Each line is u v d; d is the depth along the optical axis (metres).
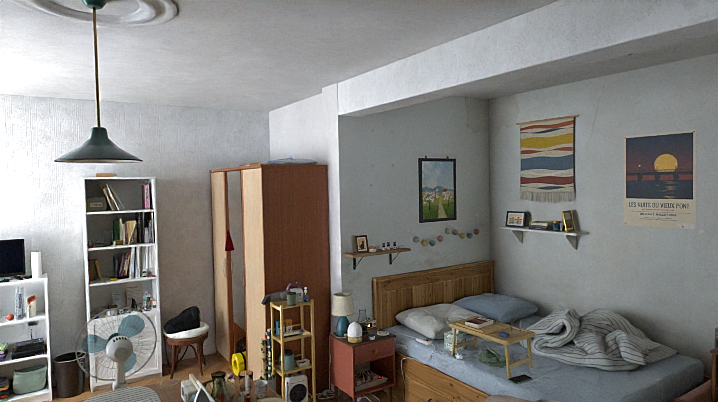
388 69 3.254
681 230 3.370
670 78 3.394
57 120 4.252
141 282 4.630
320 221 3.997
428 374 3.484
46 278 3.961
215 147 5.027
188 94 4.221
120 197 4.515
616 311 3.786
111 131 4.488
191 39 2.629
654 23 1.812
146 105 4.651
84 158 1.907
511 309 4.088
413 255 4.320
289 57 3.047
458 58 2.691
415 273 4.236
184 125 4.850
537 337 3.366
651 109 3.510
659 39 1.882
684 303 3.370
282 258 3.814
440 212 4.472
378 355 3.672
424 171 4.355
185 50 2.841
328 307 4.055
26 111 4.126
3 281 3.837
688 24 1.718
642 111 3.564
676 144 3.374
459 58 2.684
